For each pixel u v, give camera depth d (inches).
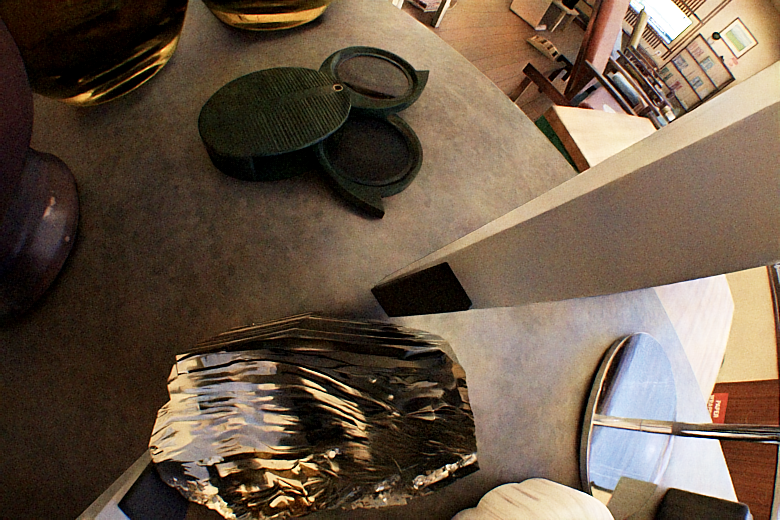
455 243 2.05
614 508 2.75
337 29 4.56
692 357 7.69
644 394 3.60
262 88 2.93
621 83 66.77
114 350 2.08
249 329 2.10
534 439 3.06
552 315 3.75
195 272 2.62
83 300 2.08
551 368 3.46
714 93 91.55
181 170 2.90
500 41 76.18
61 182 1.98
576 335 3.77
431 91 4.56
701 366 7.83
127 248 2.43
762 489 11.96
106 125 2.71
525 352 3.43
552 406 3.28
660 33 99.29
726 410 23.61
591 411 3.22
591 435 3.05
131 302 2.29
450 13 73.99
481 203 3.99
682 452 3.82
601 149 9.49
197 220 2.79
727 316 10.45
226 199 2.97
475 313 3.40
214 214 2.87
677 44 96.82
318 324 1.97
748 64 69.67
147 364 2.17
